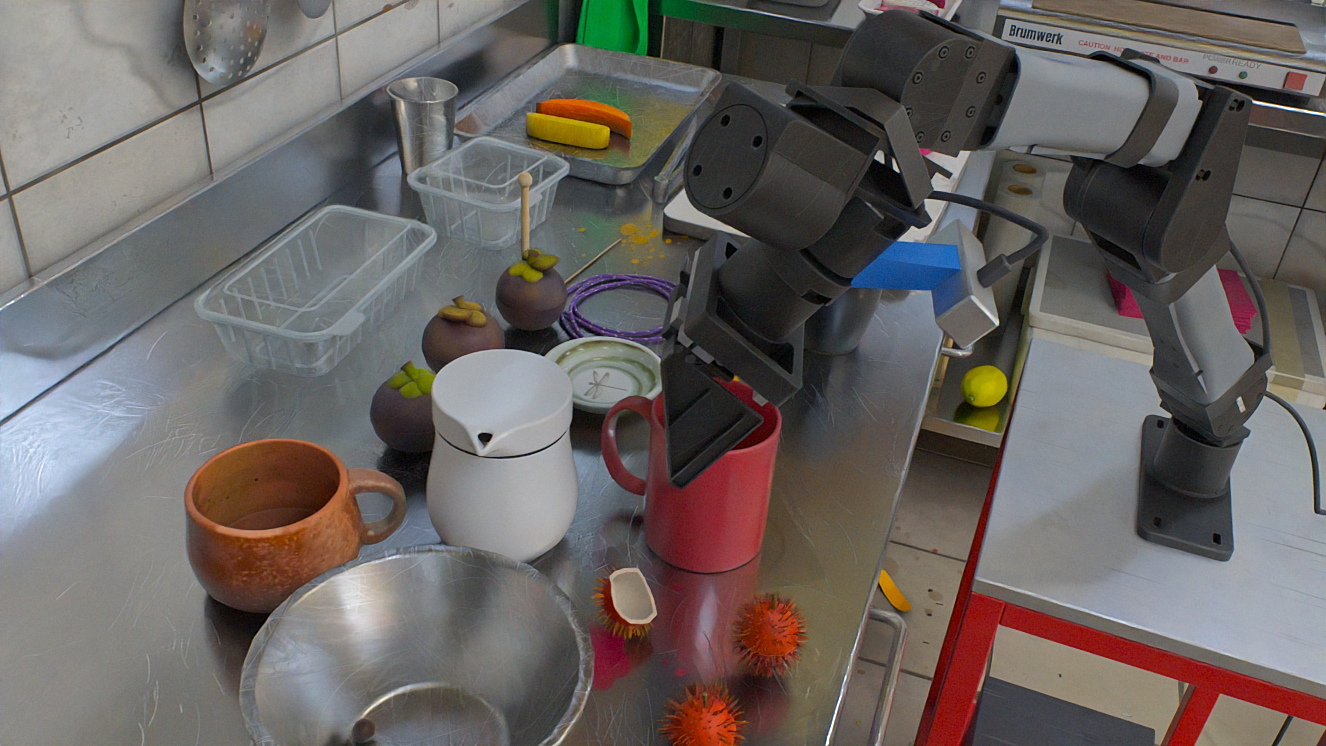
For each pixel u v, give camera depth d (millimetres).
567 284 1037
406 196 1155
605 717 643
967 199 652
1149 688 1861
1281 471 1080
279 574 652
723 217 572
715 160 580
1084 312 2055
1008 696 1396
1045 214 2425
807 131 557
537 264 935
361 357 914
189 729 613
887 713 790
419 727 623
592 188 1208
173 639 662
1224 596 930
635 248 1106
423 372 808
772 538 779
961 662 972
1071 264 2208
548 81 1442
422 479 798
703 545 731
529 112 1359
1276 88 1640
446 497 698
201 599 689
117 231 883
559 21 1622
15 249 807
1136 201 754
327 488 719
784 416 897
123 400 842
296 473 722
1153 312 867
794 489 824
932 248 654
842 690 675
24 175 799
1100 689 1850
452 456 685
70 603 678
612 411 758
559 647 608
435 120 1156
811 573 754
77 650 650
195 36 866
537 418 671
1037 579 928
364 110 1160
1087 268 2200
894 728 1749
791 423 891
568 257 1079
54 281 824
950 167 1296
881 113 584
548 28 1546
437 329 867
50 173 820
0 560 701
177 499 760
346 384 882
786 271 631
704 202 579
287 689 580
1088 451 1080
